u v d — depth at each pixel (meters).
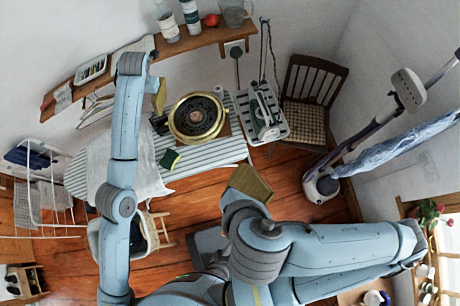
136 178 0.904
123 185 0.467
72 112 0.932
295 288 0.437
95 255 1.028
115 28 0.614
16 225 0.852
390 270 0.334
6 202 1.372
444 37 0.414
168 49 0.698
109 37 0.640
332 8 0.815
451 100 0.500
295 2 0.758
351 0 0.761
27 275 1.349
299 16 0.851
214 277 0.673
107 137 0.962
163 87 0.630
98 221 1.097
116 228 0.454
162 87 0.617
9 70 0.440
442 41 0.432
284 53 1.122
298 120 1.336
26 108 0.686
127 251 0.486
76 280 1.528
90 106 0.890
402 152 0.764
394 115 0.614
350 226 0.279
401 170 0.933
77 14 0.462
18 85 0.540
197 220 1.689
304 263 0.236
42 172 1.336
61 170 1.471
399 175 0.959
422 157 0.727
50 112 0.665
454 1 0.286
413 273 0.857
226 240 1.415
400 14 0.564
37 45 0.456
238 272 0.235
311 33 0.990
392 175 1.023
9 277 1.006
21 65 0.472
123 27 0.629
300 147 1.344
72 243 1.633
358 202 1.510
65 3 0.390
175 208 1.717
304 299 0.421
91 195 0.879
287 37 0.992
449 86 0.487
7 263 1.074
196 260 1.482
